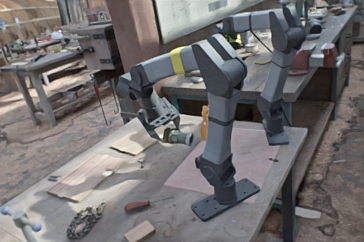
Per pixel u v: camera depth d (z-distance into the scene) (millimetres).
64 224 883
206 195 895
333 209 1816
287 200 1245
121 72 2419
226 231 758
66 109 4331
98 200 960
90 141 3241
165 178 1008
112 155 1211
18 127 3963
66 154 3059
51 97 4054
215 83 652
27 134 3705
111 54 1959
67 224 881
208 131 756
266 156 1024
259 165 985
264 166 975
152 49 1638
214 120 727
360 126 2608
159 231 795
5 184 2723
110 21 2001
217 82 648
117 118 3705
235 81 658
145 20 1568
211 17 2140
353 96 3149
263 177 925
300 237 1674
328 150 2358
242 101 1522
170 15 1750
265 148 1070
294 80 1456
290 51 962
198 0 1978
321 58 1460
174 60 721
